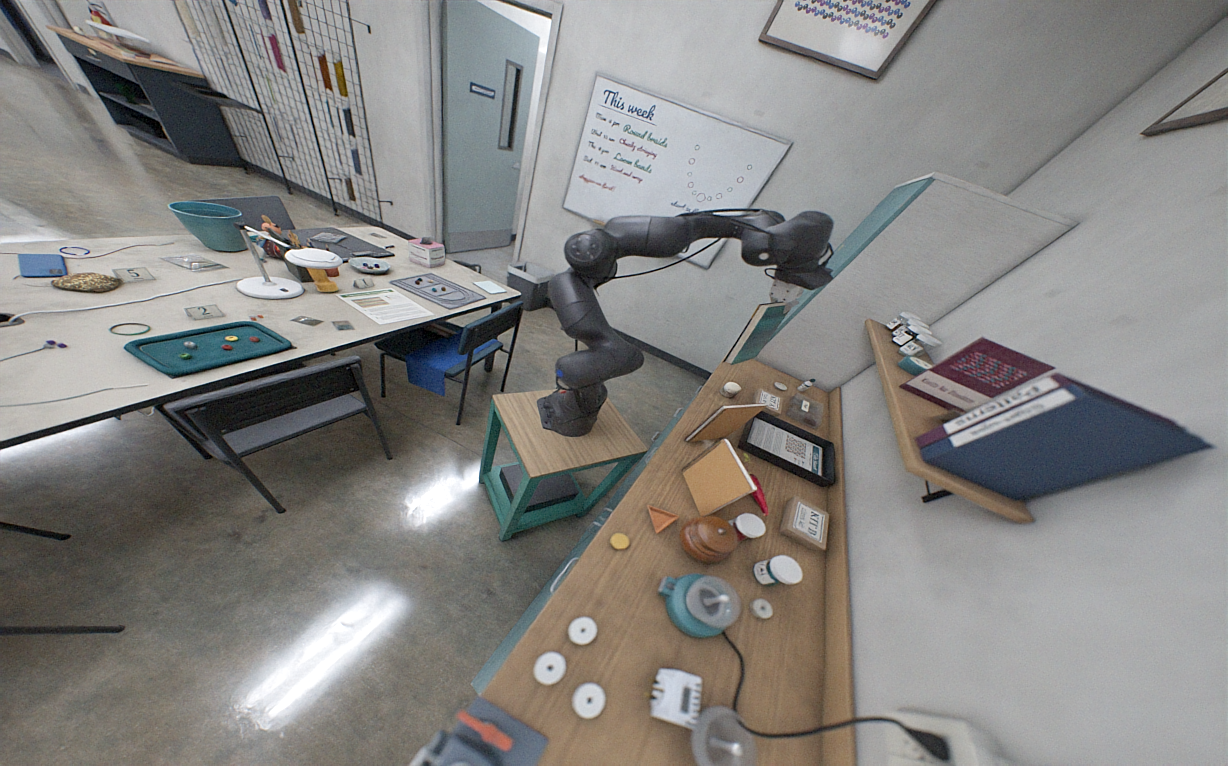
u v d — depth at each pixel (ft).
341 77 7.941
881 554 2.529
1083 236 3.184
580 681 1.808
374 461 5.116
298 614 3.592
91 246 3.792
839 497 3.341
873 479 3.196
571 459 3.267
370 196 10.545
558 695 1.740
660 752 1.688
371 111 8.713
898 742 1.552
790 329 5.145
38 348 2.747
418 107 8.164
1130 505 1.586
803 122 5.729
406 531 4.507
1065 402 1.529
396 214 10.594
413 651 3.631
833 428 4.483
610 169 7.331
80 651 3.003
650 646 2.027
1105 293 2.533
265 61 9.000
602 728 1.693
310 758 2.924
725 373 4.972
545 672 1.763
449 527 4.703
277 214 5.658
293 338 3.618
